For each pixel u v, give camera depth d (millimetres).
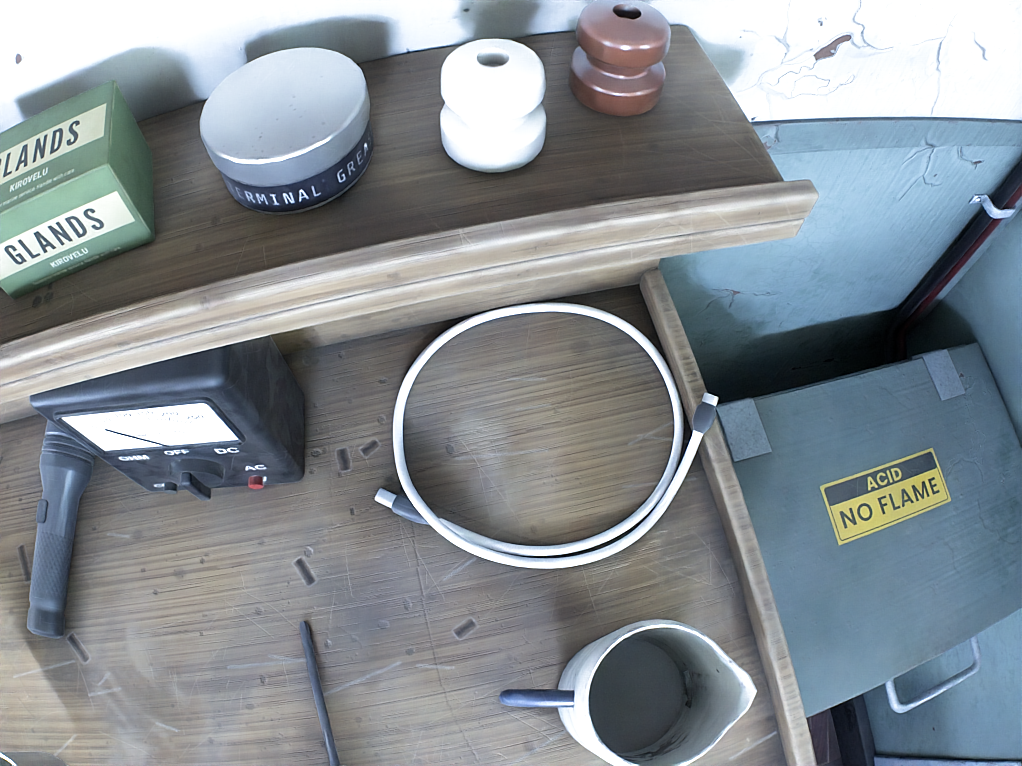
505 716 406
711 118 287
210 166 276
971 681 753
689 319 645
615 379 500
